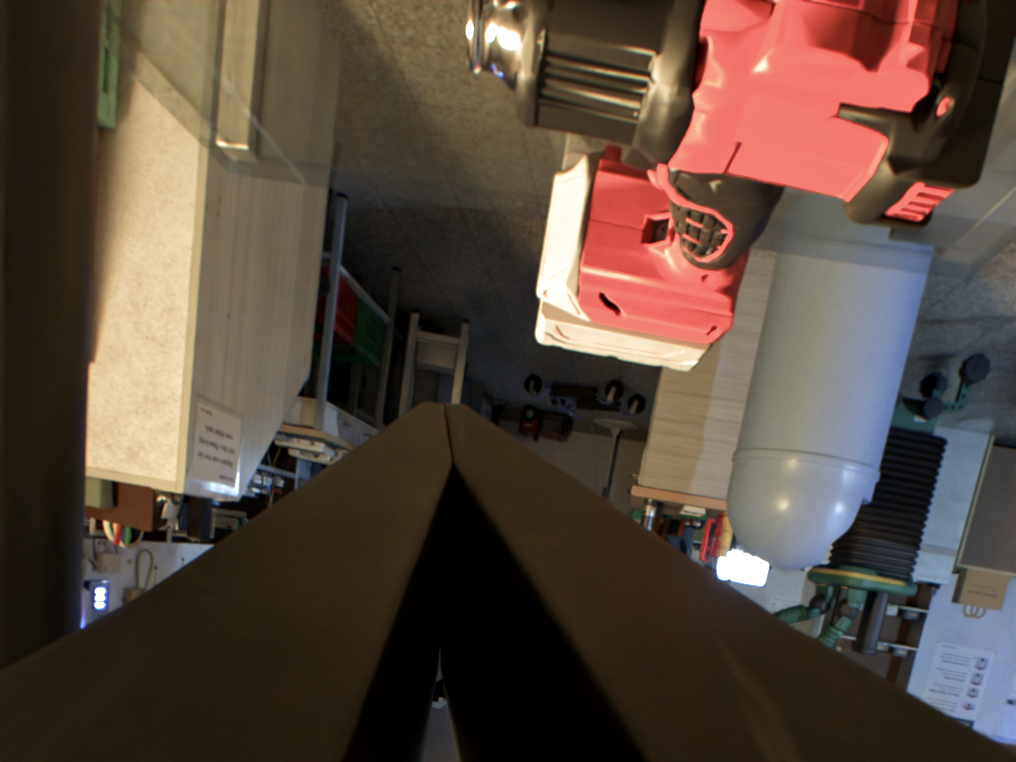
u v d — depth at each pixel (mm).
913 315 2650
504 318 4630
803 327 2626
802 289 2622
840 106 274
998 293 3127
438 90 2373
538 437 7707
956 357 3964
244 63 526
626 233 430
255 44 524
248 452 2151
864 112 273
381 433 57
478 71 294
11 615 50
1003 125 375
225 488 2063
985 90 278
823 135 280
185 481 1874
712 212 360
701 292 437
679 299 439
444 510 52
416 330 4779
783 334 2675
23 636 51
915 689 7815
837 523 2735
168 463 1864
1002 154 397
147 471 1873
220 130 536
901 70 261
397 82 2368
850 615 4088
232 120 534
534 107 287
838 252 2552
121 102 1722
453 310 4644
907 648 7422
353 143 2798
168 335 1808
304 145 2143
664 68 271
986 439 5407
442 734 5193
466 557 53
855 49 260
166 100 1712
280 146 2020
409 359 4818
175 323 1801
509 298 4242
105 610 2877
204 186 1738
